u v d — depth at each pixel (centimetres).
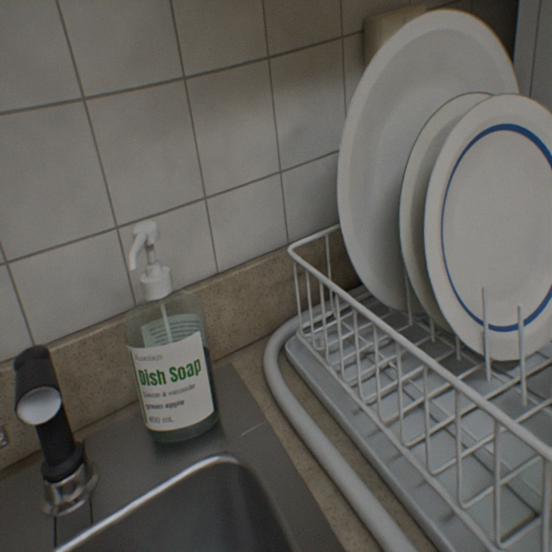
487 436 41.8
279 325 66.2
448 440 46.2
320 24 59.4
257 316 64.1
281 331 62.6
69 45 48.2
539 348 49.1
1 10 45.5
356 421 49.7
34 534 46.2
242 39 55.5
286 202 63.3
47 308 53.1
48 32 47.3
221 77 55.4
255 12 55.5
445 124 48.7
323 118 62.8
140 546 47.9
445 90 55.4
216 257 60.6
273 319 65.4
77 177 51.2
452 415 44.1
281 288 64.8
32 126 48.5
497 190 48.6
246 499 49.8
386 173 54.1
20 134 48.2
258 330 64.7
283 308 65.8
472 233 47.5
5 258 50.2
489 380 46.8
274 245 64.1
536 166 49.9
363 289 68.1
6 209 49.2
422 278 48.1
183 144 55.2
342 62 62.1
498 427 30.9
